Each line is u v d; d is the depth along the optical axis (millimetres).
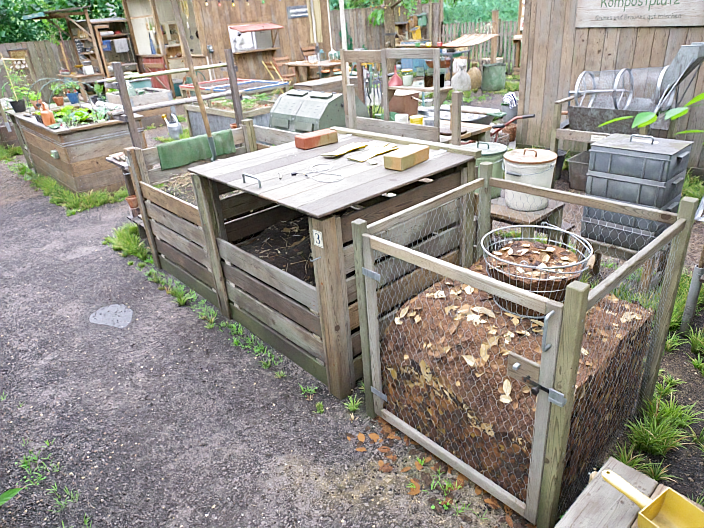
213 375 2667
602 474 1174
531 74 5406
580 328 1350
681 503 1088
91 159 5382
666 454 2001
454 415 1901
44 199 5777
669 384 2353
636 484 1205
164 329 3104
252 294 2805
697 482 1880
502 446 1765
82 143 5282
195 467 2118
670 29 4350
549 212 3107
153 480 2073
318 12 10363
